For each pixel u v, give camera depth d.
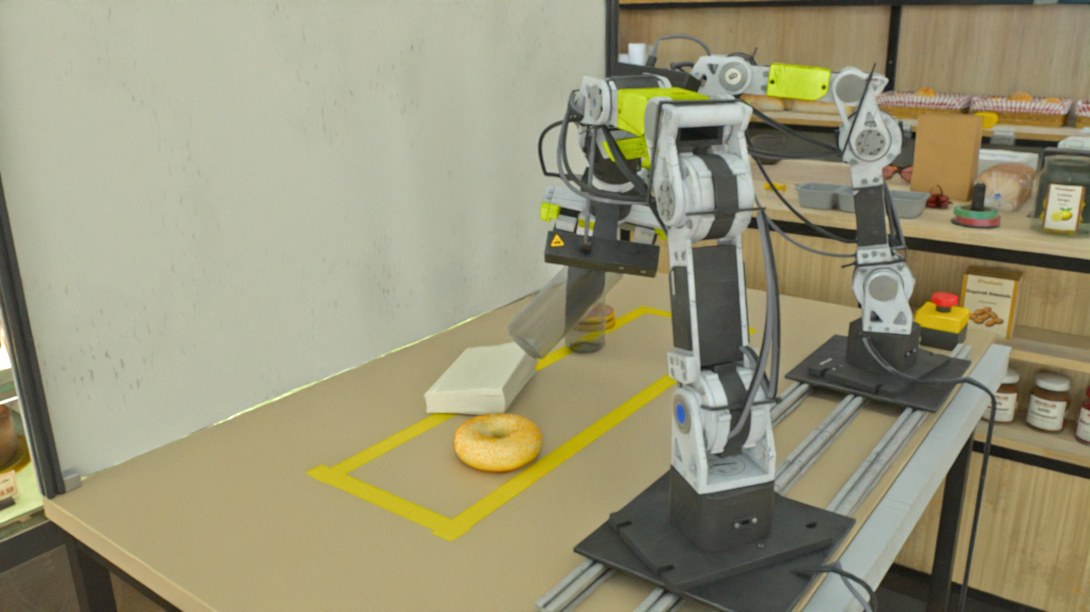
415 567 0.851
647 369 1.324
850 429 1.122
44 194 0.937
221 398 1.166
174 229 1.070
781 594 0.761
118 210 1.007
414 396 1.240
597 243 0.950
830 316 1.545
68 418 1.002
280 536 0.905
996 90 3.460
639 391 1.247
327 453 1.079
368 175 1.309
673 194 0.781
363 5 1.246
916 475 1.013
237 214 1.142
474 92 1.466
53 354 0.975
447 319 1.509
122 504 0.968
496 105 1.514
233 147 1.120
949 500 1.532
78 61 0.941
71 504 0.968
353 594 0.812
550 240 0.952
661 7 3.879
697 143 0.809
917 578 1.864
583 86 0.976
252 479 1.019
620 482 1.003
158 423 1.093
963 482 1.509
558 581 0.827
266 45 1.130
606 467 1.037
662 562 0.794
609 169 0.994
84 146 0.962
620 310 1.592
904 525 0.947
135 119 1.006
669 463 1.044
